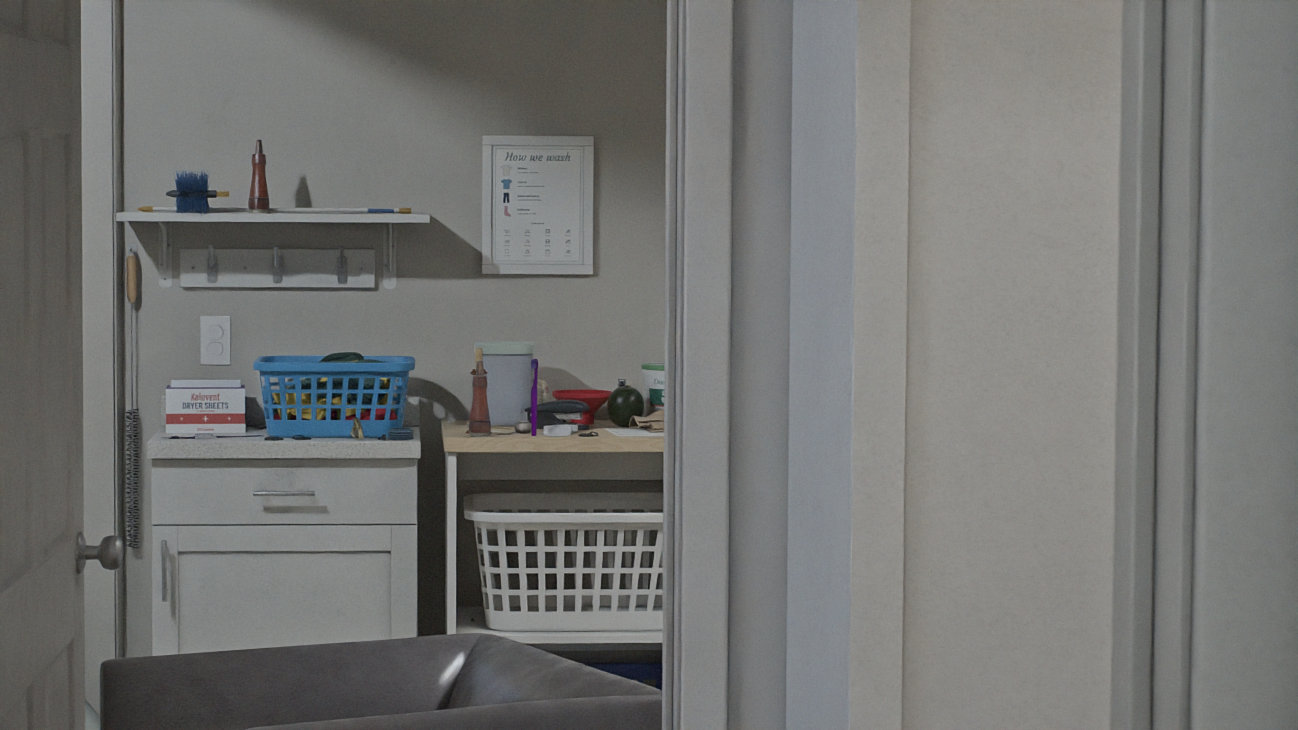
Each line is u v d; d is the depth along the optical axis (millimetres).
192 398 6847
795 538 3627
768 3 3661
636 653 7157
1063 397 3197
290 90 7002
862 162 3155
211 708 4794
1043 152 3178
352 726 4271
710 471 3681
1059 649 3215
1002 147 3174
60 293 4408
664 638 3753
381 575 6722
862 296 3164
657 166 7083
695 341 3672
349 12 7001
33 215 4140
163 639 6684
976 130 3171
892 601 3189
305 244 7029
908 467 3189
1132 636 1318
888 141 3156
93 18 6896
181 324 7018
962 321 3183
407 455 6676
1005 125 3173
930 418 3187
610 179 7076
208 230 7009
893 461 3179
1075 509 3206
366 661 4932
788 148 3675
